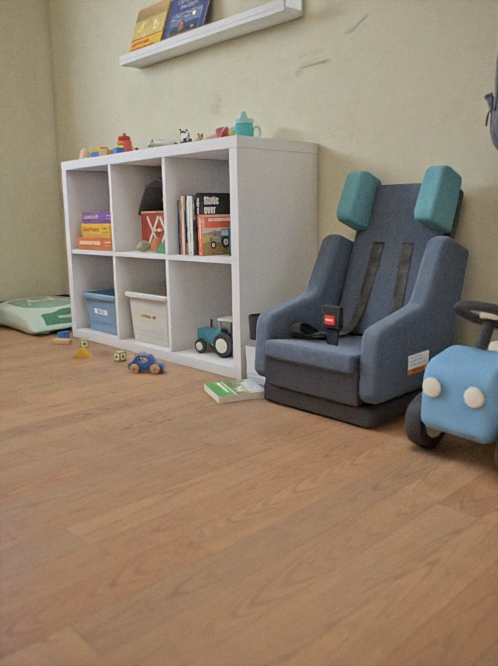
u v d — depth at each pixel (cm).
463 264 169.7
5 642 78.4
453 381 126.1
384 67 190.5
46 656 75.8
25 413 171.5
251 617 82.9
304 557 97.3
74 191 269.7
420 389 168.2
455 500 115.4
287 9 203.9
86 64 312.4
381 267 183.9
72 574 93.6
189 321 232.2
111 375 211.1
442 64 176.8
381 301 181.5
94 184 275.9
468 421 123.8
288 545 101.0
